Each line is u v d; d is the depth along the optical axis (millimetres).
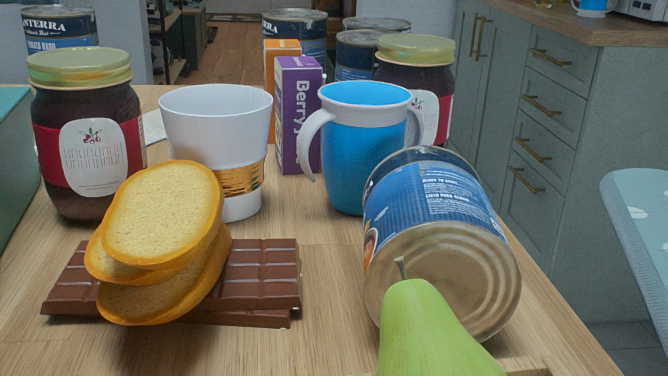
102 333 344
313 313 368
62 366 318
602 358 338
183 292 324
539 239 1825
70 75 405
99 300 313
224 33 6105
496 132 2150
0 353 326
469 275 319
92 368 318
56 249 427
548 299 390
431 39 546
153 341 339
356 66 608
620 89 1501
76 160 427
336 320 362
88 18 727
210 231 315
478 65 2298
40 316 357
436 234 309
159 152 606
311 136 451
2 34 2425
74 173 432
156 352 331
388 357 238
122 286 327
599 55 1469
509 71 2028
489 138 2219
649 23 1553
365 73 607
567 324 366
